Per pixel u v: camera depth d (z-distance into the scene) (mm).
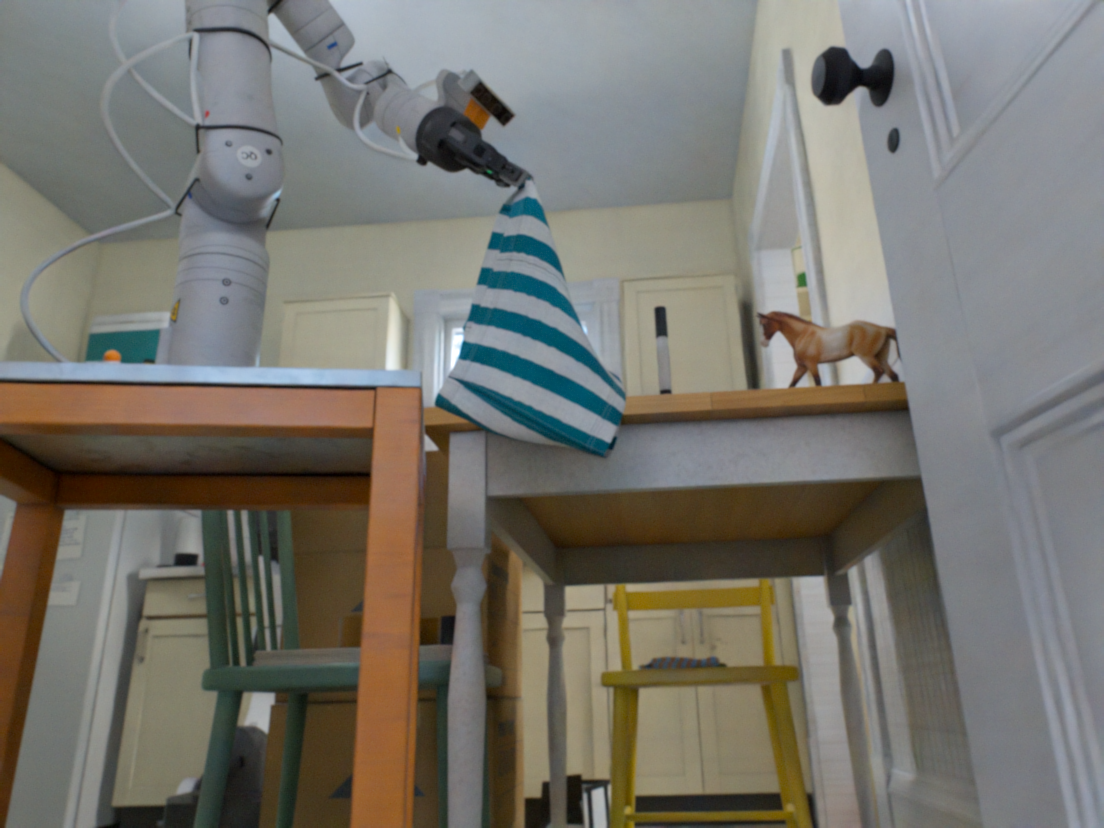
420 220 4674
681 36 3429
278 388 766
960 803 1483
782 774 1998
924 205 771
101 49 3419
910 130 798
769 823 3034
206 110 992
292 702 1522
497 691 1911
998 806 652
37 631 973
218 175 965
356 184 4339
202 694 3304
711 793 3015
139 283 4697
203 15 1033
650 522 1836
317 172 4234
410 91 1213
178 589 3452
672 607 2222
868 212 1899
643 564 2078
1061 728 584
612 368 4249
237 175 969
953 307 721
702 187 4442
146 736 3267
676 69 3607
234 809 2443
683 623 3185
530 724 3158
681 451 1164
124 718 3385
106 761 3262
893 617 1873
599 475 1162
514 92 3718
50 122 3830
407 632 703
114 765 3307
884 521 1547
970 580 692
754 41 3413
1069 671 585
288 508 1056
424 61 3526
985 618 671
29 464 947
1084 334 561
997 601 655
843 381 2237
